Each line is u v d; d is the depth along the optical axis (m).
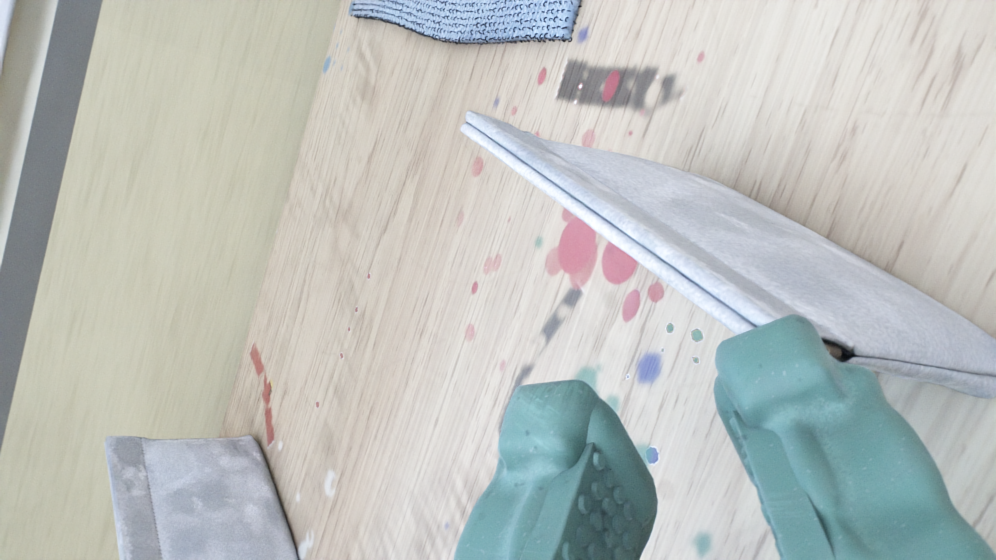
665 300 0.262
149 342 0.548
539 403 0.127
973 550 0.085
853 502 0.096
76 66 0.468
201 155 0.525
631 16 0.297
